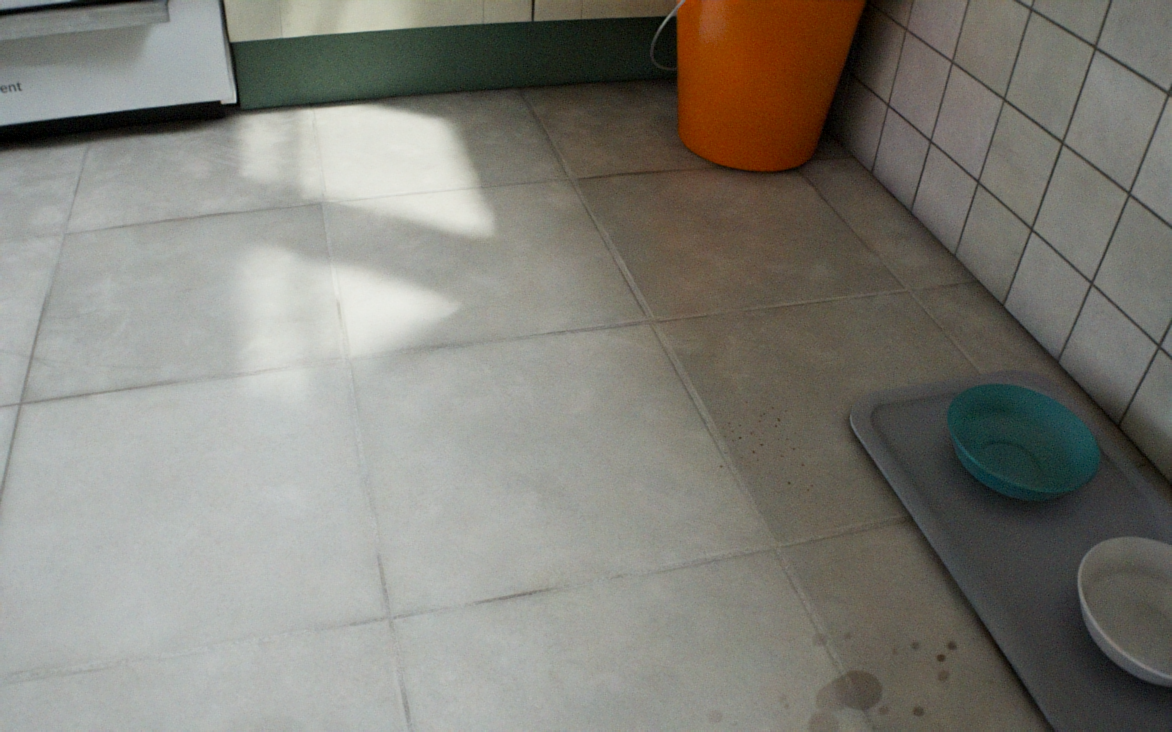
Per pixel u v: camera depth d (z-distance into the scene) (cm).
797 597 72.5
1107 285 88.4
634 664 67.3
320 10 119.1
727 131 120.5
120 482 77.2
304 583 70.9
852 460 84.3
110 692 62.6
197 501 76.3
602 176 120.8
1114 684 66.8
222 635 66.9
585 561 74.2
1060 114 90.9
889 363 95.1
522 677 66.0
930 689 66.7
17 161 117.9
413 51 132.1
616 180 120.2
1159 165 80.0
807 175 124.5
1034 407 85.6
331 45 128.3
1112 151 85.1
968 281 107.7
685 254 108.0
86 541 72.3
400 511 76.9
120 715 61.3
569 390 89.3
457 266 103.7
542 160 123.2
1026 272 99.5
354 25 121.6
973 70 102.5
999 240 103.0
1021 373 93.3
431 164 120.9
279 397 86.3
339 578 71.5
